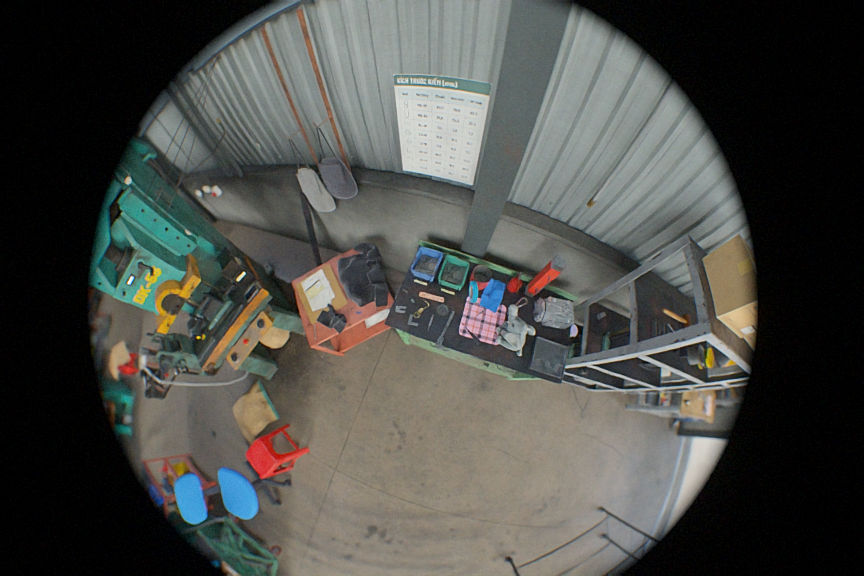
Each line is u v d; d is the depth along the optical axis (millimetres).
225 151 1069
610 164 590
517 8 180
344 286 1465
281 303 1845
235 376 1833
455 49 441
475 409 1740
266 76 581
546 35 220
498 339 1114
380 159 1113
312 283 1528
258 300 1289
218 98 674
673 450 1252
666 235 670
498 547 1184
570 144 611
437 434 1671
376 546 1228
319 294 1492
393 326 1209
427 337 1183
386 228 1576
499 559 1117
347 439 1654
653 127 341
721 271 285
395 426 1703
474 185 1081
